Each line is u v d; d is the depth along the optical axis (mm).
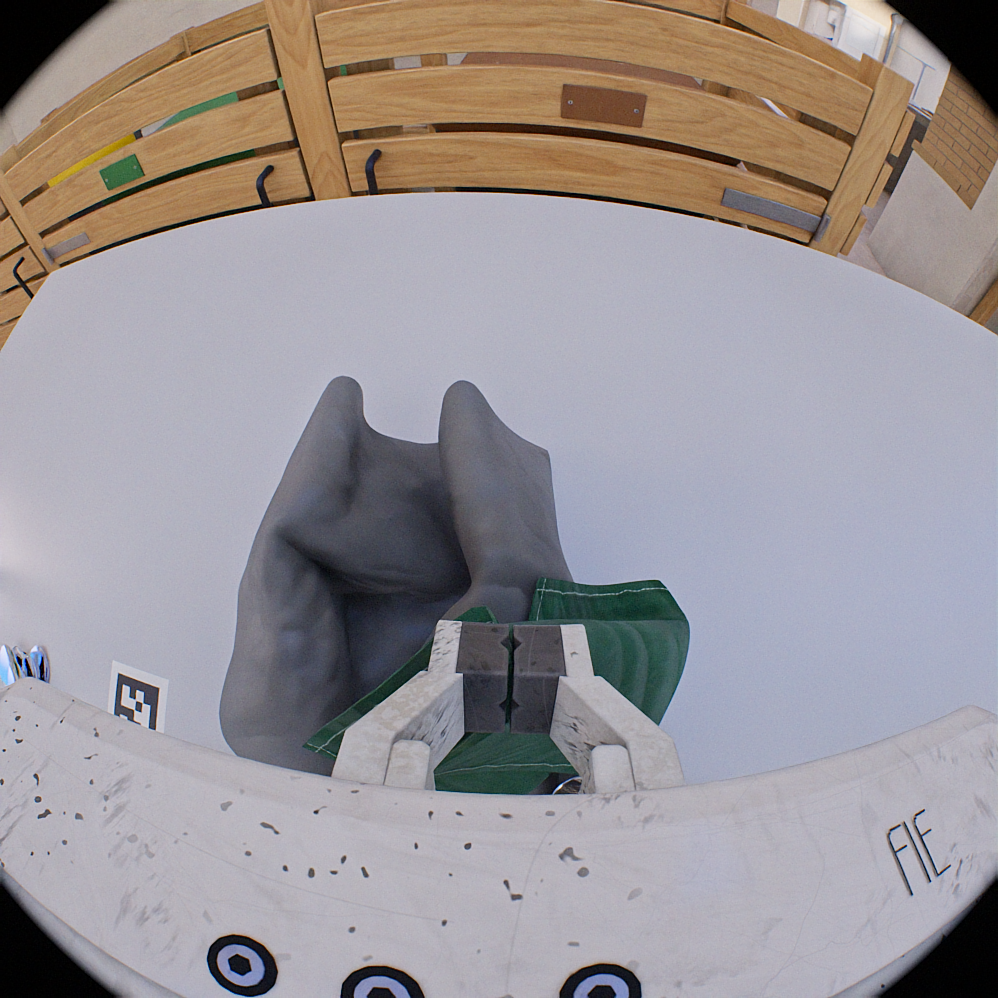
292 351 350
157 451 316
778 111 2815
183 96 376
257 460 310
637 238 404
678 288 375
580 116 447
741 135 421
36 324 416
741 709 239
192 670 250
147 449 317
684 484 298
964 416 328
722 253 401
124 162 448
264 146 503
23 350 396
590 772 64
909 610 255
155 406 335
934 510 286
